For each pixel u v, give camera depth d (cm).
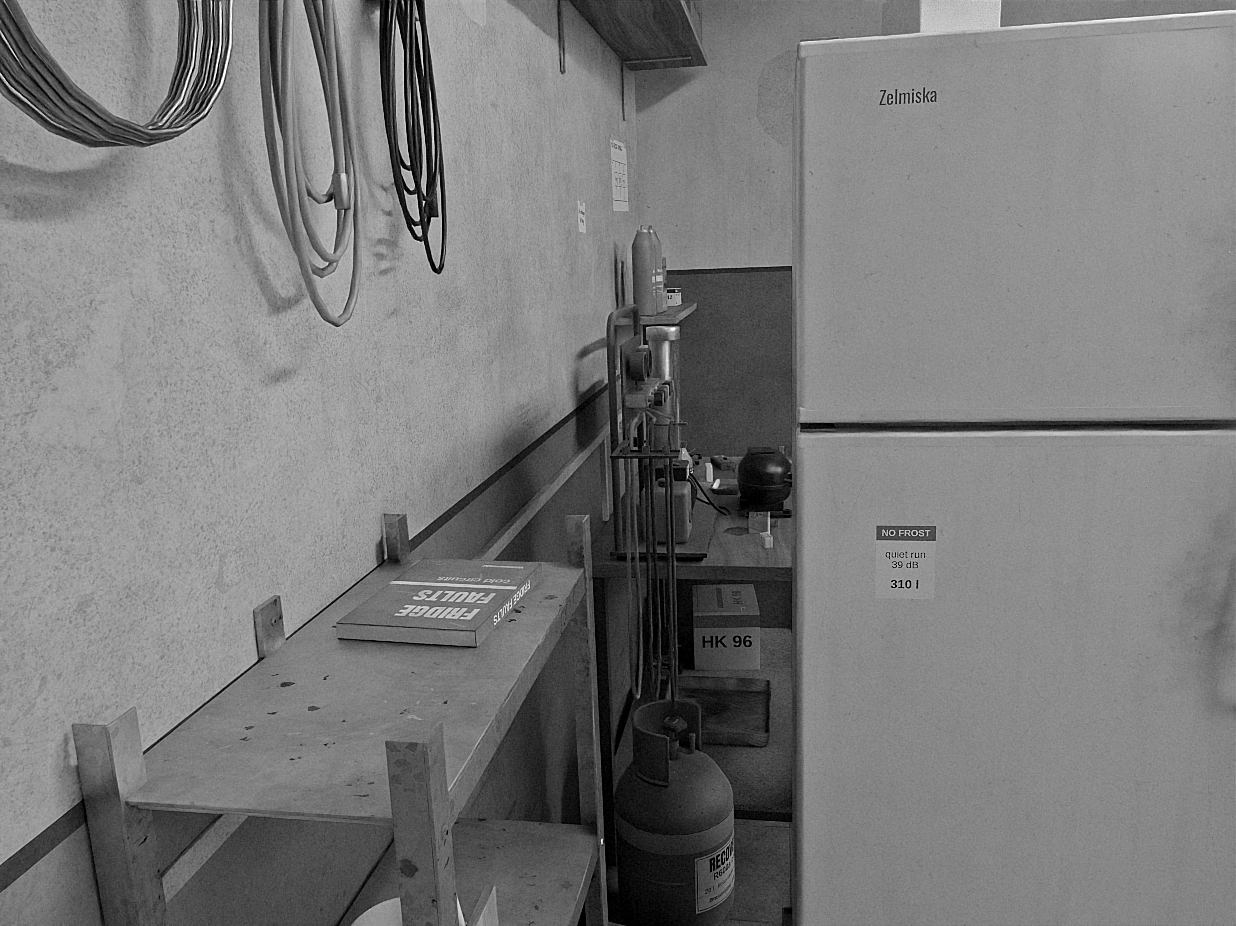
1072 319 117.2
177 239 81.6
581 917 240.0
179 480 81.7
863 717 132.3
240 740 77.7
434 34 142.0
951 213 117.0
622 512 284.6
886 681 130.7
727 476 324.0
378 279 122.1
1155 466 119.2
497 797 172.2
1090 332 117.2
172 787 71.1
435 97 123.9
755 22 324.3
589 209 255.7
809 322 122.4
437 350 142.9
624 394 232.1
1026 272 117.0
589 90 256.2
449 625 95.5
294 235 88.8
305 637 98.6
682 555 236.2
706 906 221.1
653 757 218.4
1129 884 131.0
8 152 63.8
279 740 77.5
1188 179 112.0
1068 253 115.7
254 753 75.6
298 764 73.7
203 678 85.0
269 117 88.6
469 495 157.3
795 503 140.1
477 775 75.8
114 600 73.8
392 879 117.1
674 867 217.5
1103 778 128.5
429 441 139.6
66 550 68.8
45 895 66.8
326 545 108.0
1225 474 118.0
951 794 132.5
